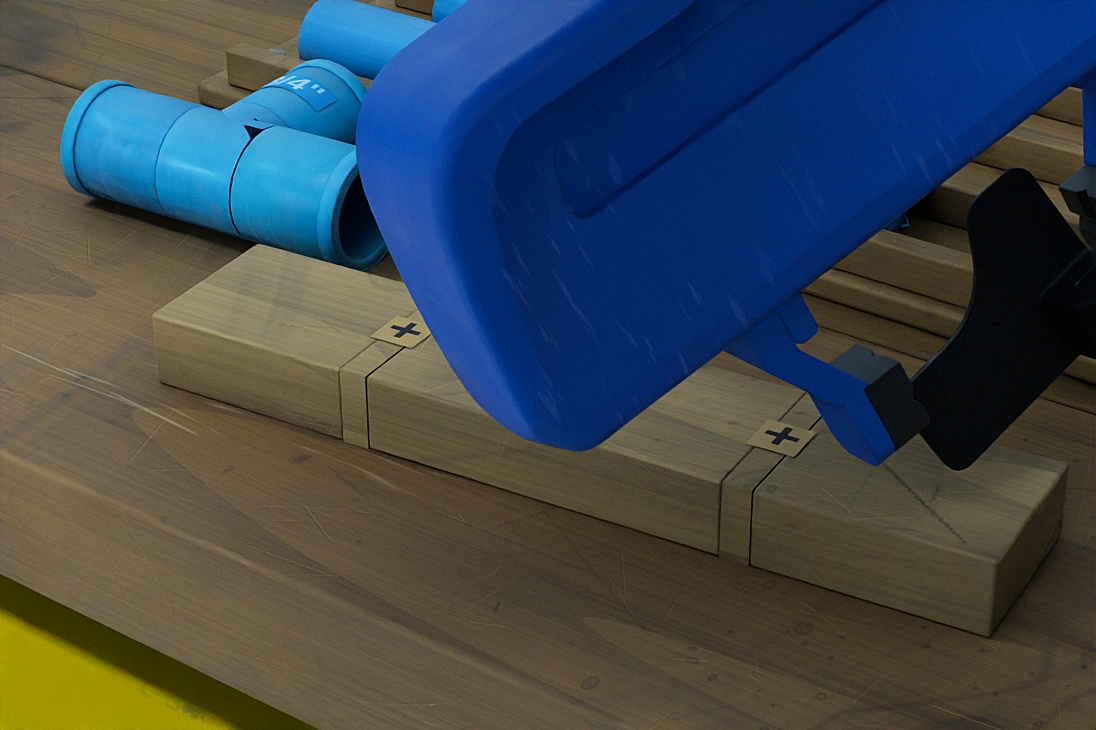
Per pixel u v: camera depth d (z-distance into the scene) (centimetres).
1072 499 54.8
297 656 53.1
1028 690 48.5
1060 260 49.7
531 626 50.6
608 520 54.0
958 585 49.8
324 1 73.4
